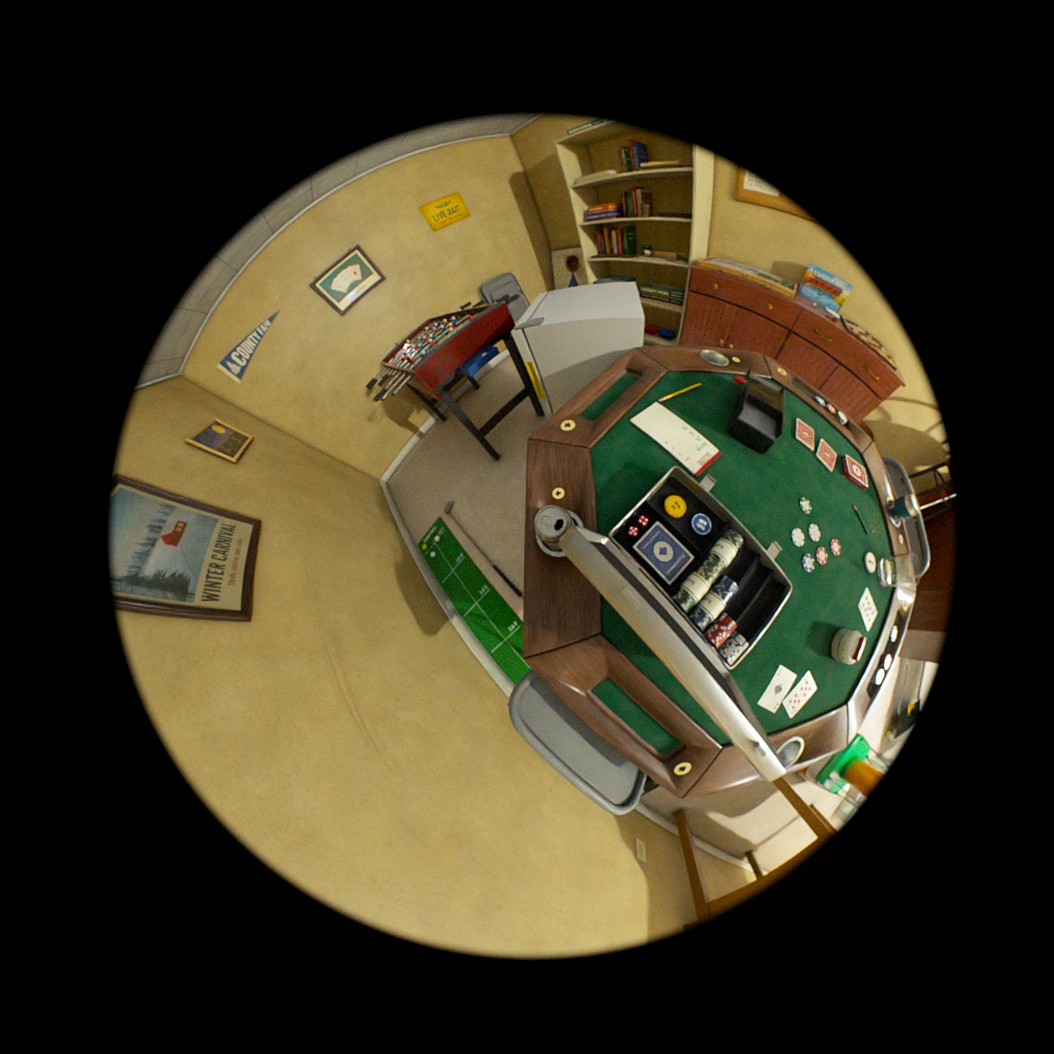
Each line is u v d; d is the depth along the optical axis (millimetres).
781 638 201
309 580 569
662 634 115
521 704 346
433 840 168
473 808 320
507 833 272
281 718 186
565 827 351
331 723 291
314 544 702
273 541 491
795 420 248
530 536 405
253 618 279
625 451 392
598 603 335
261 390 544
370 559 1006
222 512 284
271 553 458
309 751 183
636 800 204
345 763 228
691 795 156
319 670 381
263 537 450
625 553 312
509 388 1665
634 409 407
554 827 342
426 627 977
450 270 833
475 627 1204
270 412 691
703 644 233
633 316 367
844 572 153
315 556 669
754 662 214
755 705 185
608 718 273
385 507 1613
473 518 1407
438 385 773
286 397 735
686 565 283
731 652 208
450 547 1410
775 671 188
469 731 615
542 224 701
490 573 1264
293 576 507
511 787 462
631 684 280
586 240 654
